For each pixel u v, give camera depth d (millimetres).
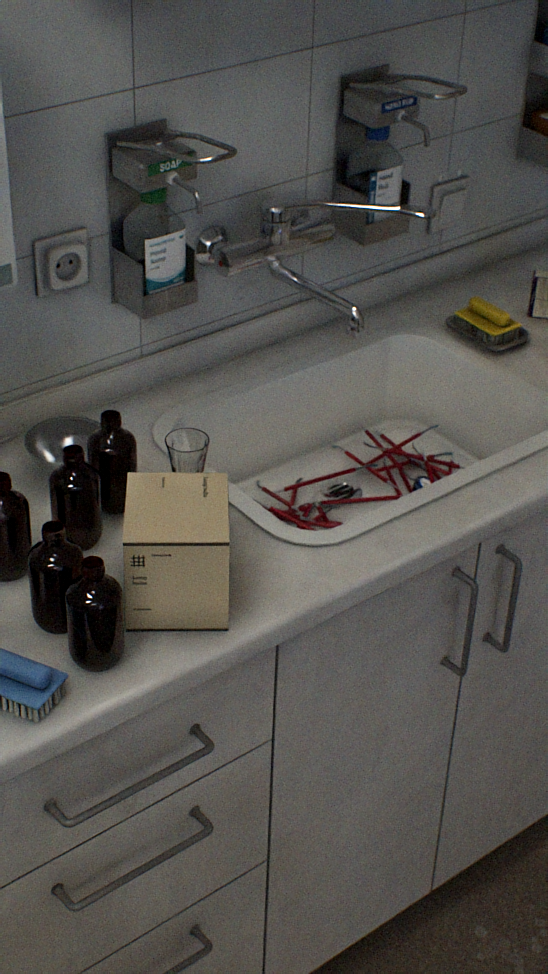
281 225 2024
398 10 2076
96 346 2013
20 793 1568
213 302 2116
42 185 1830
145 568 1604
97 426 1934
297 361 2173
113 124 1855
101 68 1804
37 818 1607
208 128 1957
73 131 1821
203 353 2144
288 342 2233
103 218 1916
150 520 1618
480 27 2199
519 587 2048
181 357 2119
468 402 2211
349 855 2103
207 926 1945
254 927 2026
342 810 2028
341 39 2033
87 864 1707
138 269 1906
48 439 1939
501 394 2154
